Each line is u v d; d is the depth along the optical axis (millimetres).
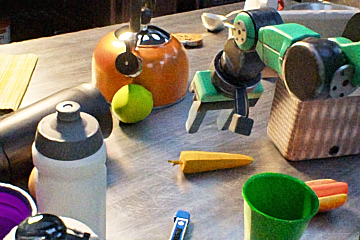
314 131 736
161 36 883
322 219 656
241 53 491
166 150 771
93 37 1174
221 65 533
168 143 789
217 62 534
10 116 653
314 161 778
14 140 628
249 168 746
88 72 999
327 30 738
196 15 1390
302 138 737
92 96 714
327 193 655
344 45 390
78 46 1116
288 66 409
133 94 797
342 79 383
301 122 722
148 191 677
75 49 1100
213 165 719
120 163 730
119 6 2949
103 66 864
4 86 898
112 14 2916
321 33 742
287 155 759
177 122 851
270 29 439
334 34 752
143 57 845
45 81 947
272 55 443
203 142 800
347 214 669
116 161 734
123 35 873
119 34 880
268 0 1257
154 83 854
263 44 453
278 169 750
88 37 1171
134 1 799
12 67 974
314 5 1327
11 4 3278
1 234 579
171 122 849
